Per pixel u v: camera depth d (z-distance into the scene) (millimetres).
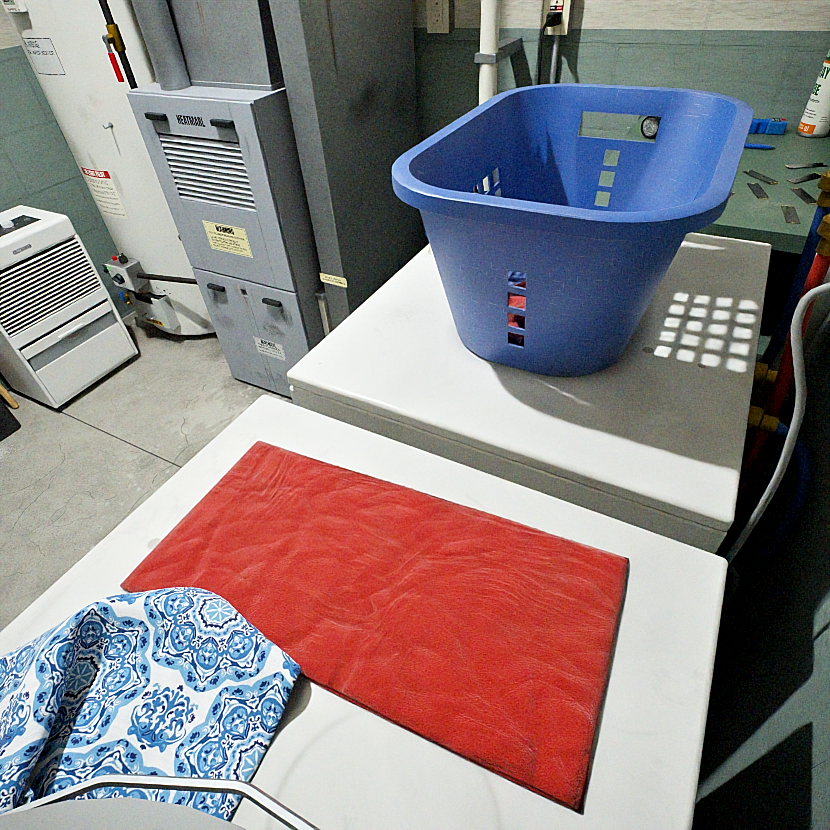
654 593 427
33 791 335
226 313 1835
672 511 500
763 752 584
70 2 1510
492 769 343
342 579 448
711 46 1318
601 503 539
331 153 1381
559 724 358
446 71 1654
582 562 446
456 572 446
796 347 410
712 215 445
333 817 332
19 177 1967
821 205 655
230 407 1981
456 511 493
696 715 361
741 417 565
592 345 580
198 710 373
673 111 721
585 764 340
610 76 1457
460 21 1549
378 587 440
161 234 1980
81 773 340
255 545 478
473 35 1555
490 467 589
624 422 570
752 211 986
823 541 611
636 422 569
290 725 371
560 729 355
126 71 1511
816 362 876
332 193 1432
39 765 346
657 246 474
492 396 613
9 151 1916
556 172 824
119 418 1972
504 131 755
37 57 1635
